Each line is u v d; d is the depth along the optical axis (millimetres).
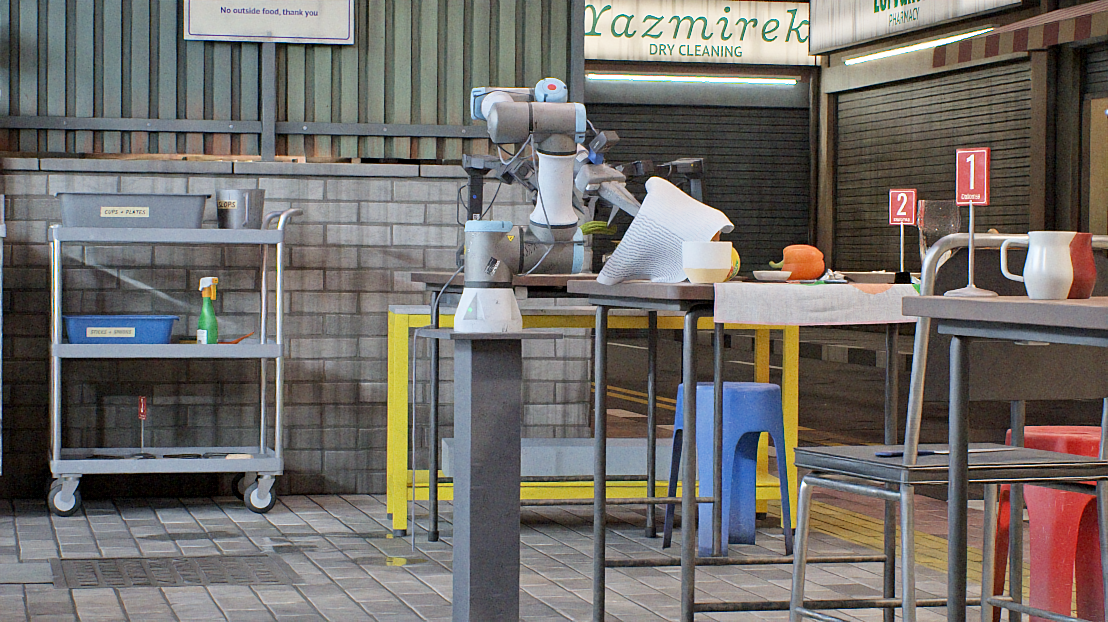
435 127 8386
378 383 8269
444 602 5711
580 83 8455
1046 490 4914
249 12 8190
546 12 8501
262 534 7064
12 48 8101
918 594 5932
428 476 7282
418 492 7044
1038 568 4912
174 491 8124
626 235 4657
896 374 5204
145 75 8178
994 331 3046
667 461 7201
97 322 7563
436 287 6757
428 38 8388
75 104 8135
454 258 8316
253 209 7746
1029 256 3009
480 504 4586
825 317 4395
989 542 4417
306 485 8221
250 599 5730
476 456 4581
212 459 7548
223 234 7538
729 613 5574
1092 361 4026
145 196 7545
